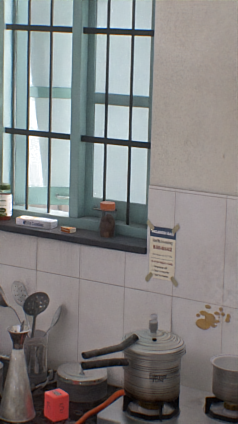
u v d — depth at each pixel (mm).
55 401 3116
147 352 2862
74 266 3511
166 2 3245
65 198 3857
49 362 3603
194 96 3223
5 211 3701
